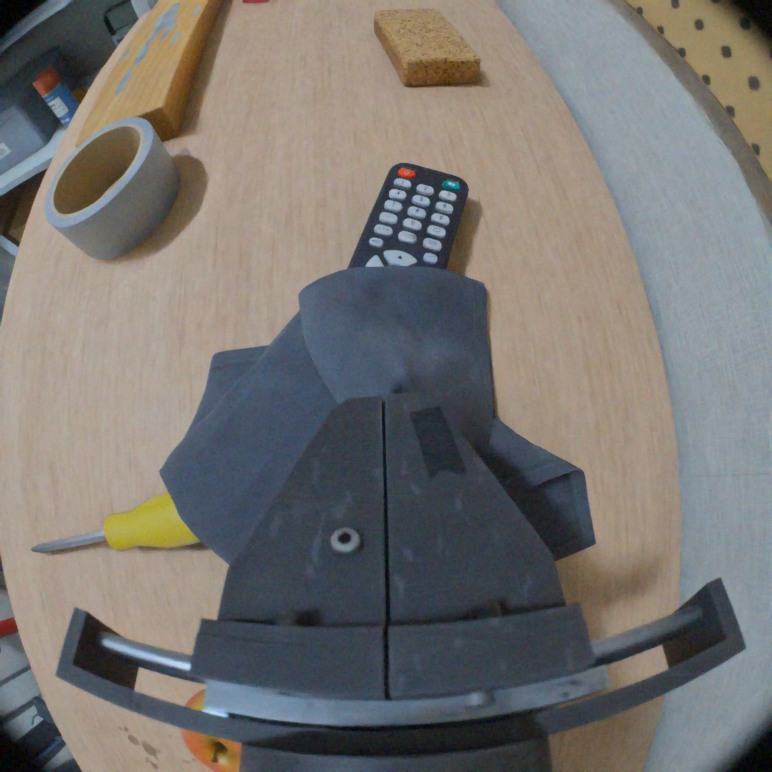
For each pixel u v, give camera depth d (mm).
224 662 52
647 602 182
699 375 188
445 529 81
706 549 174
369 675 51
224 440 165
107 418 200
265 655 54
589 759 156
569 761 157
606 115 221
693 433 196
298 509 87
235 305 214
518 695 50
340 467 97
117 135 195
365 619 65
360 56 262
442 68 235
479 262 221
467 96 252
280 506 88
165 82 212
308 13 284
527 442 186
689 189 164
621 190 234
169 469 158
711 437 178
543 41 261
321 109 246
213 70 262
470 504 85
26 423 197
